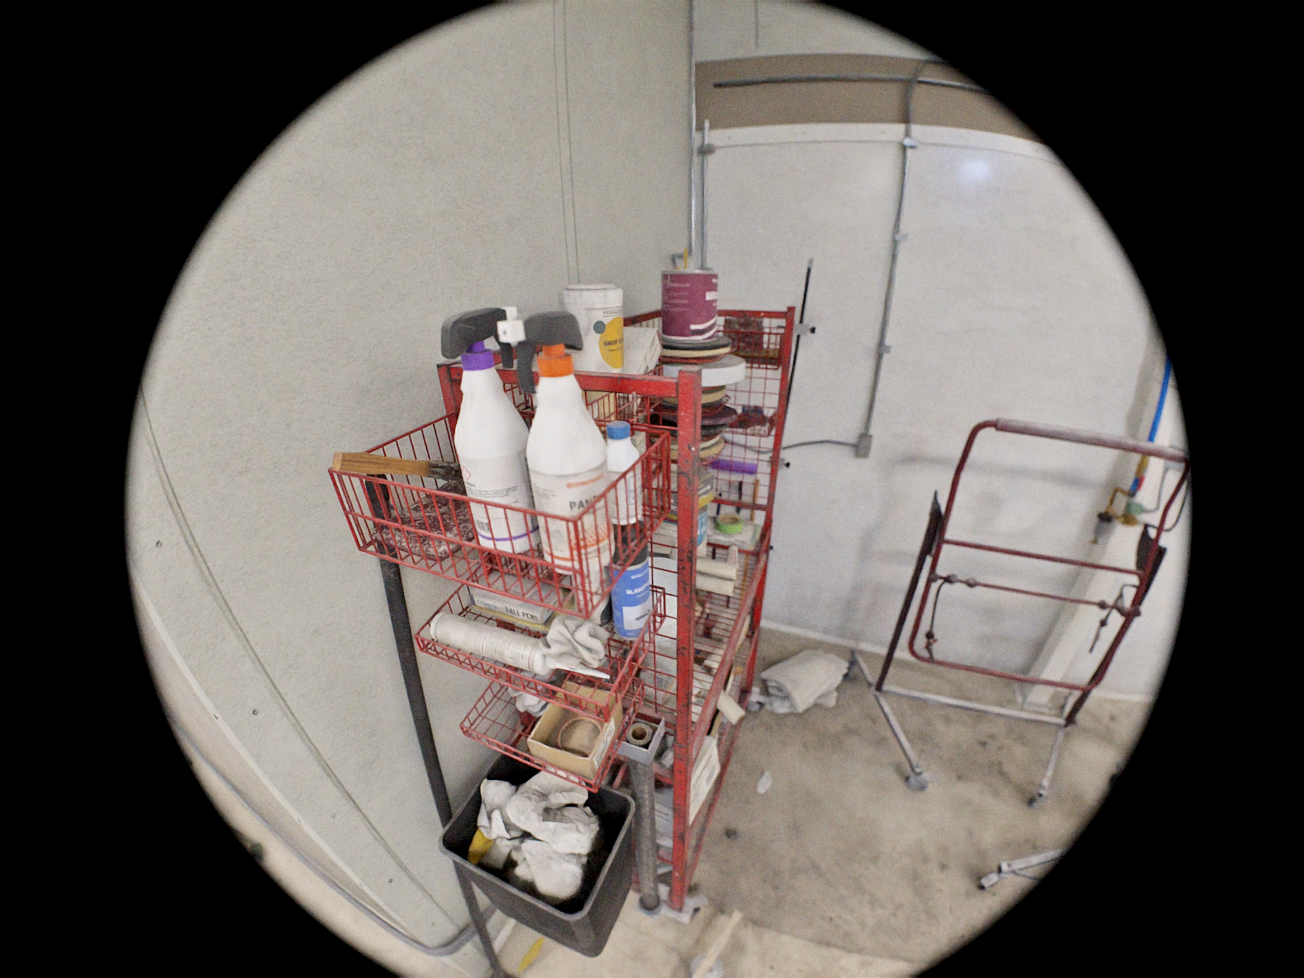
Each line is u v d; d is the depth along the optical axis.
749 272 2.008
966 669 1.850
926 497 2.155
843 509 2.344
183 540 0.504
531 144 0.973
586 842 0.849
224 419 0.539
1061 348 1.662
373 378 0.746
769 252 1.939
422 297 0.805
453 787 1.103
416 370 0.827
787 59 1.858
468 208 0.855
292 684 0.683
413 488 0.510
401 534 0.619
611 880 0.894
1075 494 1.874
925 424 2.013
